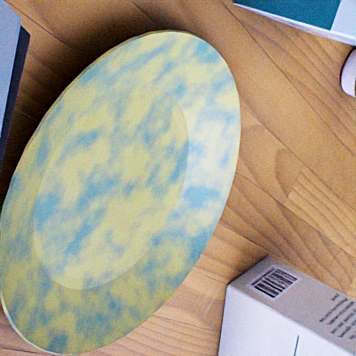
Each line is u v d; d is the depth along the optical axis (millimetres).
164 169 490
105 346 524
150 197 489
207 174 519
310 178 692
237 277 648
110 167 445
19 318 408
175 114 476
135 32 427
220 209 535
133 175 465
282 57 569
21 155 392
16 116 379
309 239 744
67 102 379
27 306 415
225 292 640
